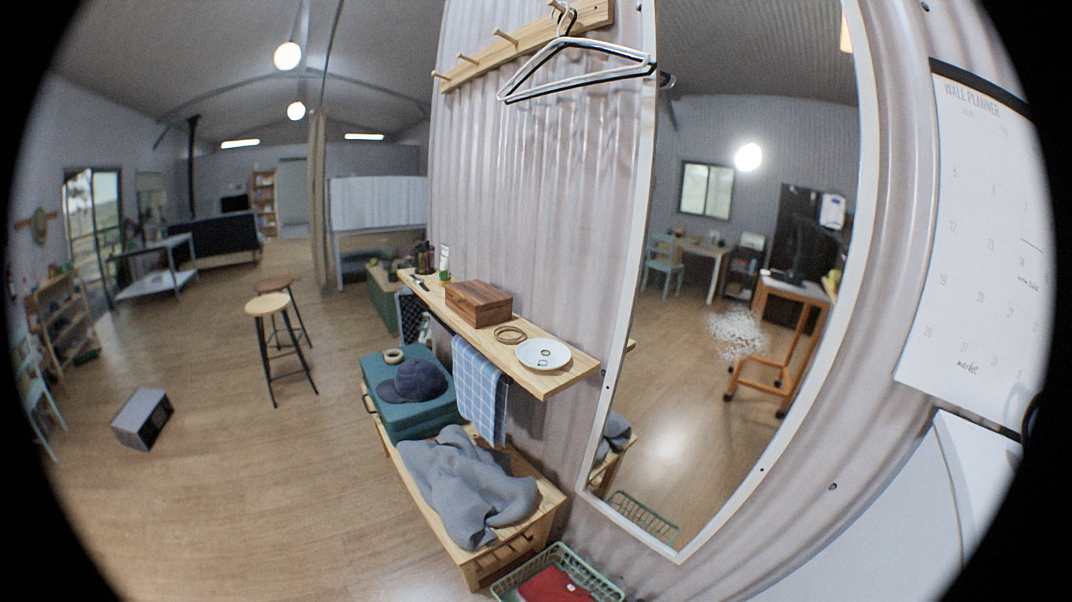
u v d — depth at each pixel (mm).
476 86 809
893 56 106
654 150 424
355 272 3929
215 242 3103
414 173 7988
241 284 2983
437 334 1312
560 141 596
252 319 2206
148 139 1959
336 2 2220
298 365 1748
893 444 151
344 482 995
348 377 1758
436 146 1076
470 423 993
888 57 112
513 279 803
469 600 598
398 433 805
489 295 741
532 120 644
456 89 910
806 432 277
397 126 8494
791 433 283
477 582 619
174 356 1281
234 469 782
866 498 166
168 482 447
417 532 851
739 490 340
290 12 2109
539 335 687
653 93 396
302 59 3627
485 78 791
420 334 1824
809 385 269
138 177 1869
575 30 479
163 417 726
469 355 715
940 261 116
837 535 182
